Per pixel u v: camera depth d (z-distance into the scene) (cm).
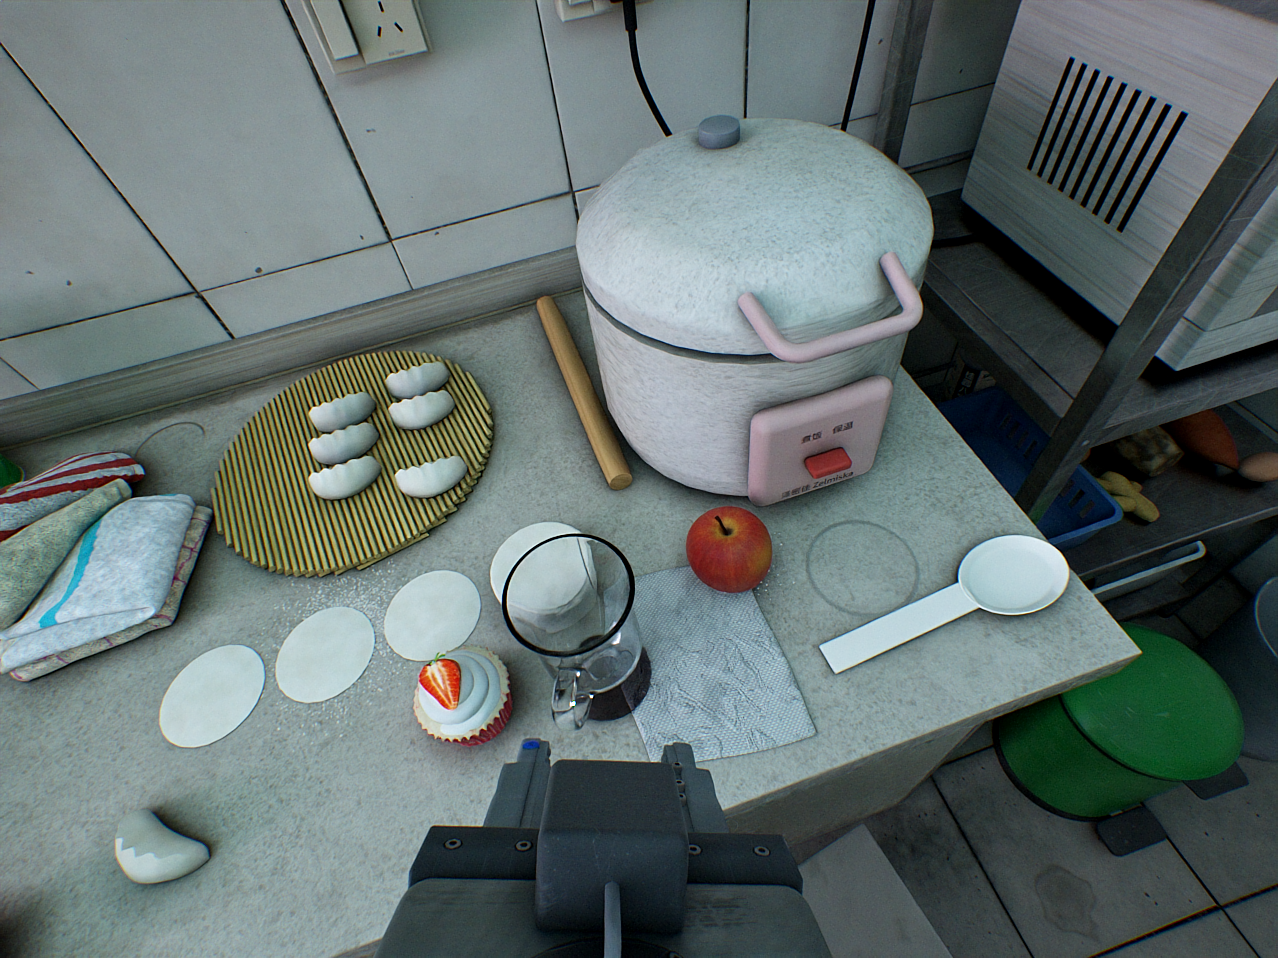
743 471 53.2
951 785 114.2
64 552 56.0
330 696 50.9
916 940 49.8
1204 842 106.0
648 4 60.3
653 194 47.3
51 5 49.2
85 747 50.5
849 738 45.3
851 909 51.3
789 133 50.8
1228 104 50.2
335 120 59.8
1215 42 49.9
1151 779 88.4
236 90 55.9
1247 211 42.2
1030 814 110.5
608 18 60.2
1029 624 48.9
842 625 50.3
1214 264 45.4
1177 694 88.9
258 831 45.5
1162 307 47.9
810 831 96.4
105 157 56.7
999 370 66.5
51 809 48.0
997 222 75.6
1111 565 91.6
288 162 61.0
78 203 58.6
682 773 22.8
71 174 56.9
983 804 112.0
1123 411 60.0
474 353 74.0
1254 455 95.6
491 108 62.9
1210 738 86.3
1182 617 128.0
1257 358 62.2
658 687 48.7
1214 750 85.7
